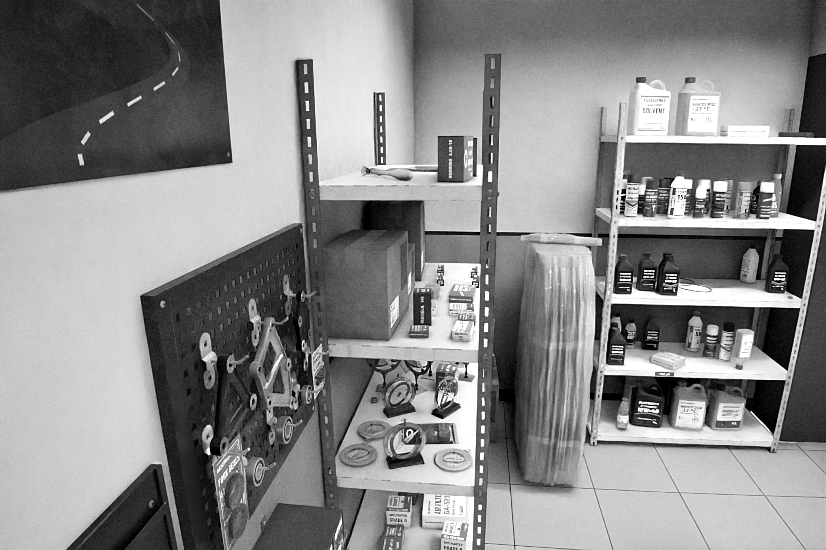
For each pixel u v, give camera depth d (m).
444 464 1.453
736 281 3.136
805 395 2.981
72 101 0.504
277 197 1.059
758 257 3.058
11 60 0.430
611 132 3.102
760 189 2.693
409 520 1.754
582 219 3.259
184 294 0.691
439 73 3.139
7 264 0.439
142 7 0.604
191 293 0.708
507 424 3.361
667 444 3.096
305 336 1.090
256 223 0.961
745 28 2.856
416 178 1.370
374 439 1.593
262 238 0.982
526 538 2.383
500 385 3.626
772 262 2.875
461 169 1.224
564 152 3.168
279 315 1.033
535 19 2.992
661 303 2.829
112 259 0.576
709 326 3.057
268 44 0.988
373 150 2.002
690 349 3.188
